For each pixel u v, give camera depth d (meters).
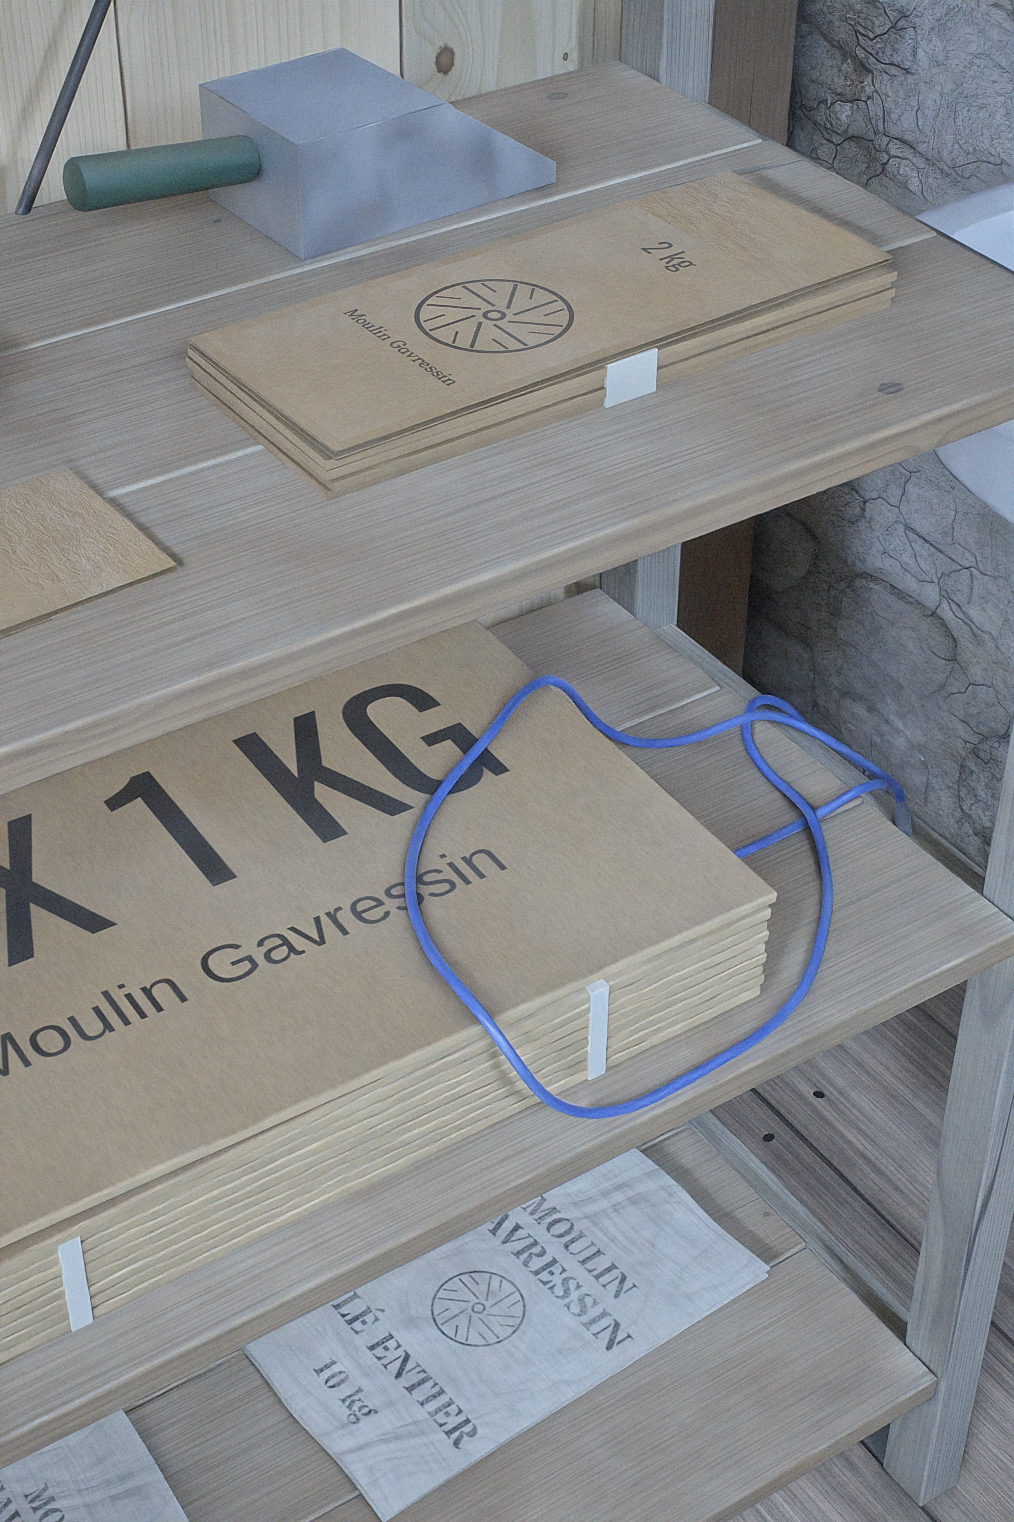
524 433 1.110
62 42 1.331
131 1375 1.169
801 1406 1.686
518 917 1.313
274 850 1.357
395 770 1.416
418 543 1.034
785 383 1.151
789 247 1.208
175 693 0.949
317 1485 1.631
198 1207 1.195
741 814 1.520
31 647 0.970
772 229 1.225
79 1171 1.162
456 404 1.076
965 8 1.996
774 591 2.548
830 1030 1.370
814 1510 1.804
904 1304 1.962
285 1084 1.210
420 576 1.014
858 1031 1.388
